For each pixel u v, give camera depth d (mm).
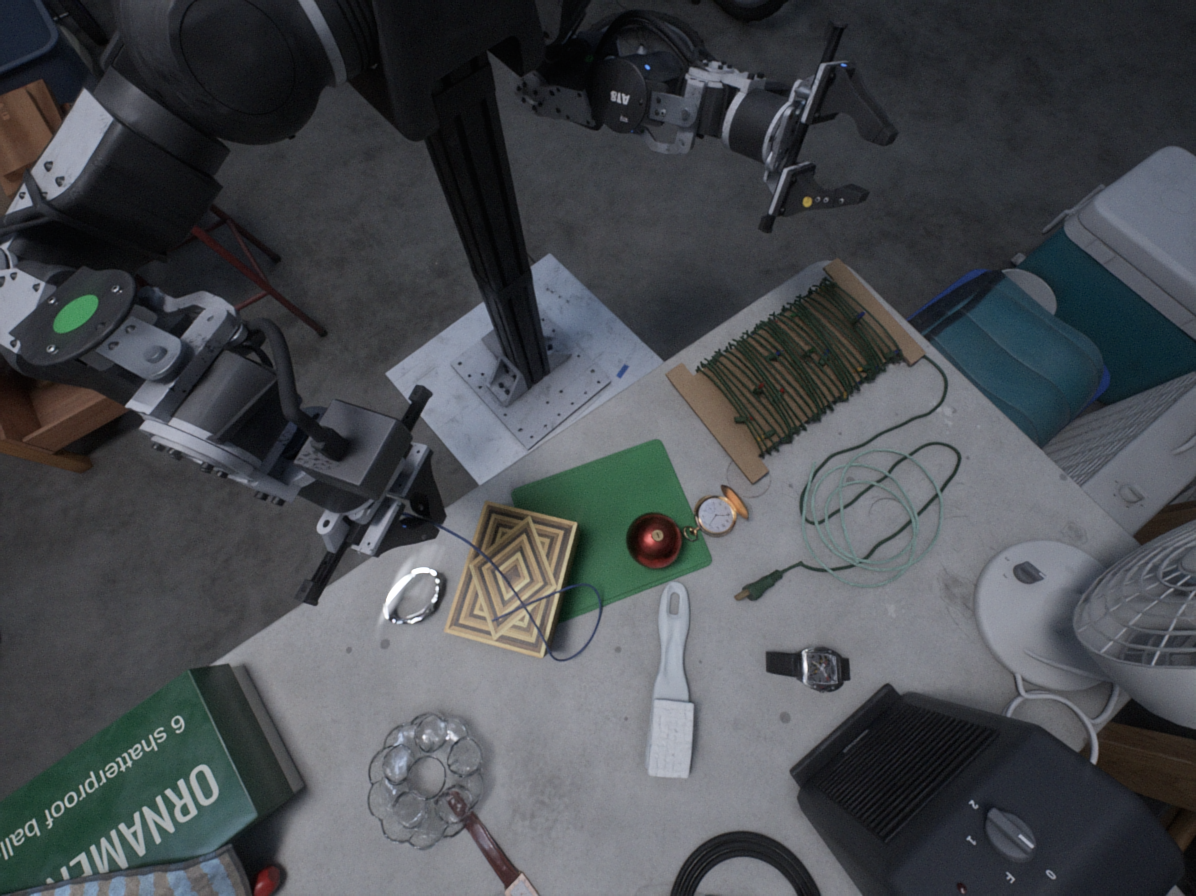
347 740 588
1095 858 351
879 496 673
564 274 1102
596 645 618
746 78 480
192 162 337
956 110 1876
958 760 430
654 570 643
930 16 2034
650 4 2066
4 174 928
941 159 1804
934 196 1753
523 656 615
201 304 280
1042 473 682
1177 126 1845
